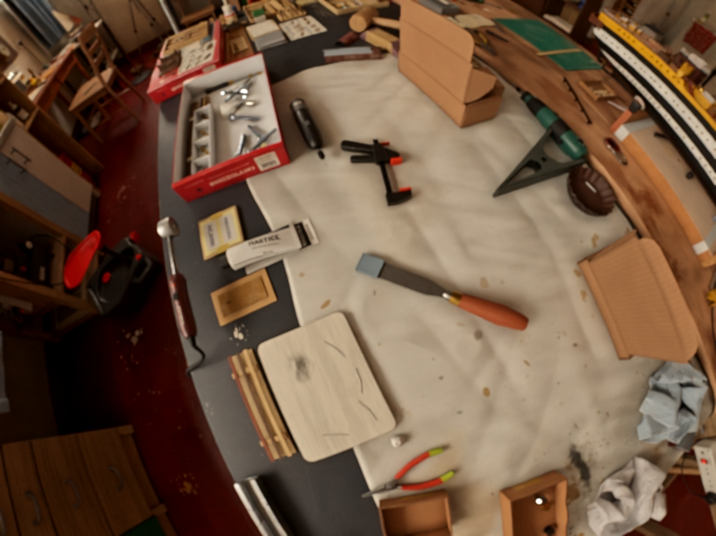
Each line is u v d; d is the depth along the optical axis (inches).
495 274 16.79
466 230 17.84
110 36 67.48
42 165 34.65
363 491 12.57
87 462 23.31
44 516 12.50
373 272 16.45
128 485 27.83
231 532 31.86
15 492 11.20
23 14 30.80
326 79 23.53
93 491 21.09
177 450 36.95
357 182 19.17
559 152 20.47
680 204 16.67
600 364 14.54
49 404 32.78
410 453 13.33
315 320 15.96
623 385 13.89
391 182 19.14
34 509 11.98
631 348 13.02
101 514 19.70
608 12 15.56
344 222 18.10
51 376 36.63
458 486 12.51
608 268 13.48
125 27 71.32
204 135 21.20
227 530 31.94
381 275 16.49
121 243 43.60
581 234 17.75
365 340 15.54
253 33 28.21
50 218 36.04
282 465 13.05
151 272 46.13
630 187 18.53
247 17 31.29
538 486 11.24
